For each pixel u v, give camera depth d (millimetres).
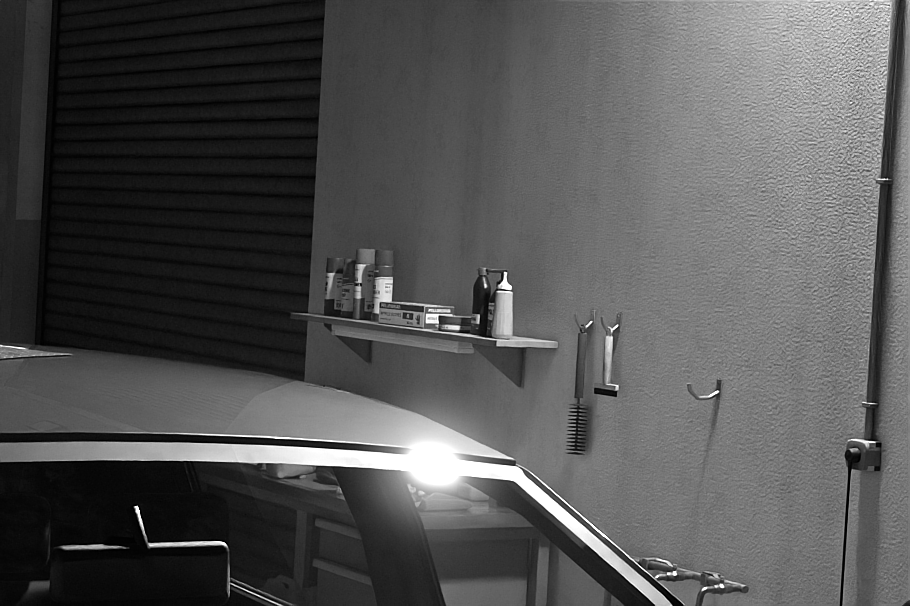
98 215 10022
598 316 6367
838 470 5480
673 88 6101
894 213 5340
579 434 6372
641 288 6196
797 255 5637
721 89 5922
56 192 10466
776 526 5672
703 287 5960
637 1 6257
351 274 7346
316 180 7854
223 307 8900
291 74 8460
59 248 10432
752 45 5817
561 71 6568
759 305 5758
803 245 5619
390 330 6942
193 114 9196
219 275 8934
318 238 7827
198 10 9194
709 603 5893
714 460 5895
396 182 7374
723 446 5865
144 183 9597
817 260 5571
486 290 6646
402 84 7361
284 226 8465
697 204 5993
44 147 10574
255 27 8749
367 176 7542
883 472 5343
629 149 6266
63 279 10360
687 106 6045
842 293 5488
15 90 10481
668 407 6073
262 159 8653
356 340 7454
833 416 5502
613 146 6332
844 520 5455
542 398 6597
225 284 8916
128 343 9708
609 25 6368
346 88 7688
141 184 9625
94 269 10075
